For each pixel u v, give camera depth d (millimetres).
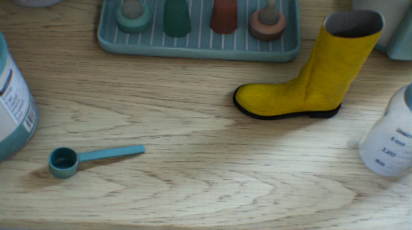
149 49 601
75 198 515
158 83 596
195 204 516
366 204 522
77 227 515
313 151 553
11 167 532
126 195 519
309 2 674
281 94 553
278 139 560
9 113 490
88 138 553
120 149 536
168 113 574
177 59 616
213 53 603
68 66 605
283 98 551
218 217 509
